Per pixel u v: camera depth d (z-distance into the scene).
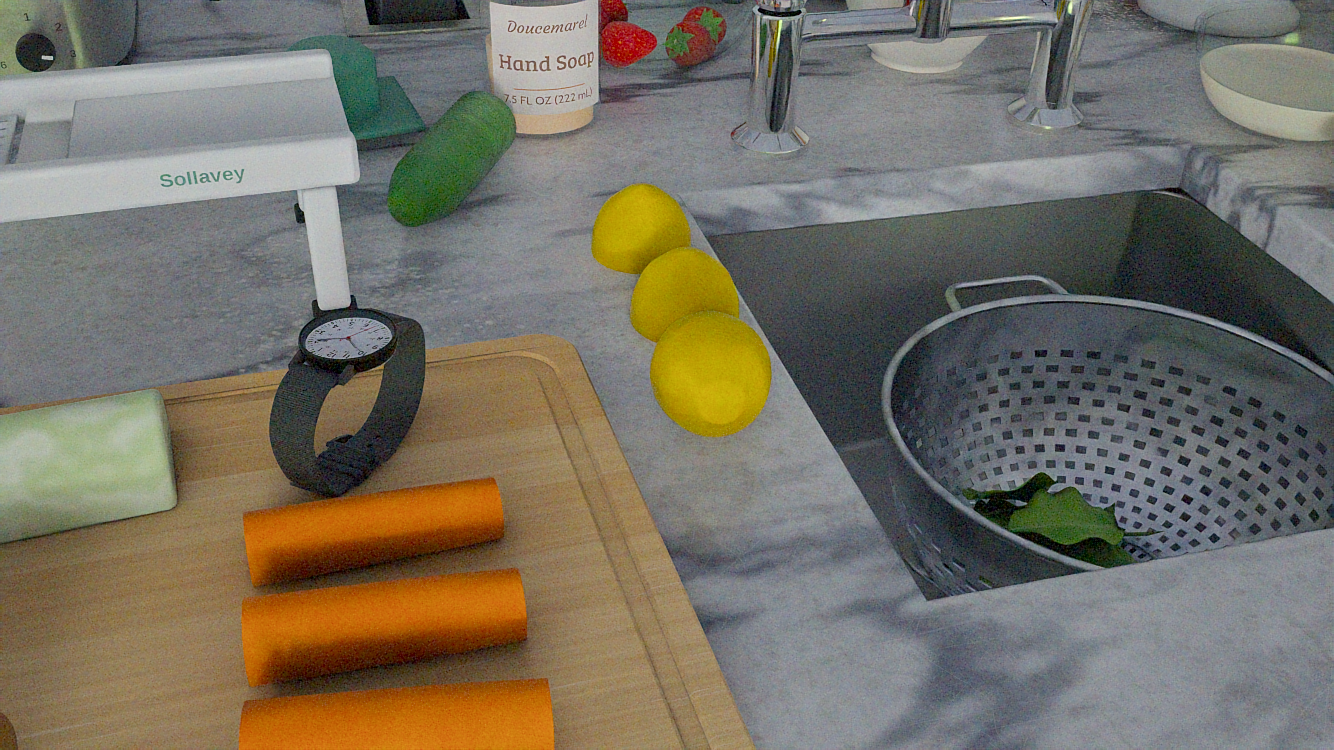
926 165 0.813
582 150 0.818
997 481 0.840
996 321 0.825
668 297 0.623
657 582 0.464
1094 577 0.501
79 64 0.852
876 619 0.479
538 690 0.387
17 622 0.439
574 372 0.574
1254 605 0.490
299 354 0.482
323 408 0.547
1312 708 0.448
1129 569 0.505
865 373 0.891
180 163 0.574
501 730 0.378
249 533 0.443
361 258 0.695
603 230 0.690
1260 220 0.793
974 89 0.922
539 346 0.591
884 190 0.806
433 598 0.419
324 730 0.370
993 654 0.466
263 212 0.737
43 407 0.542
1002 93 0.917
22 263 0.682
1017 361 0.842
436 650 0.421
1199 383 0.821
